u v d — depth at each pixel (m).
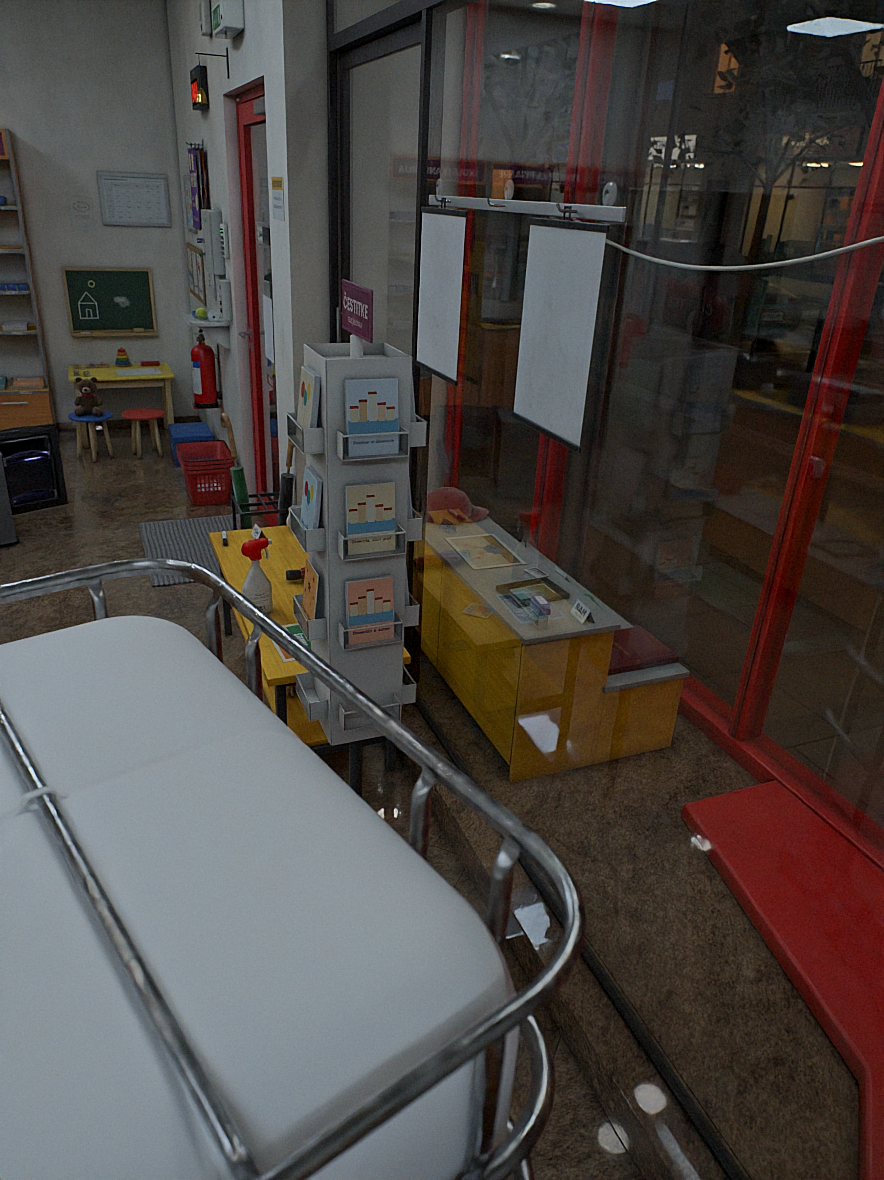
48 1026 0.676
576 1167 1.694
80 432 5.674
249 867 0.842
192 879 0.824
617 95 3.172
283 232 3.251
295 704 2.851
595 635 2.471
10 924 0.765
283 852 0.863
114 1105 0.624
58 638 1.239
